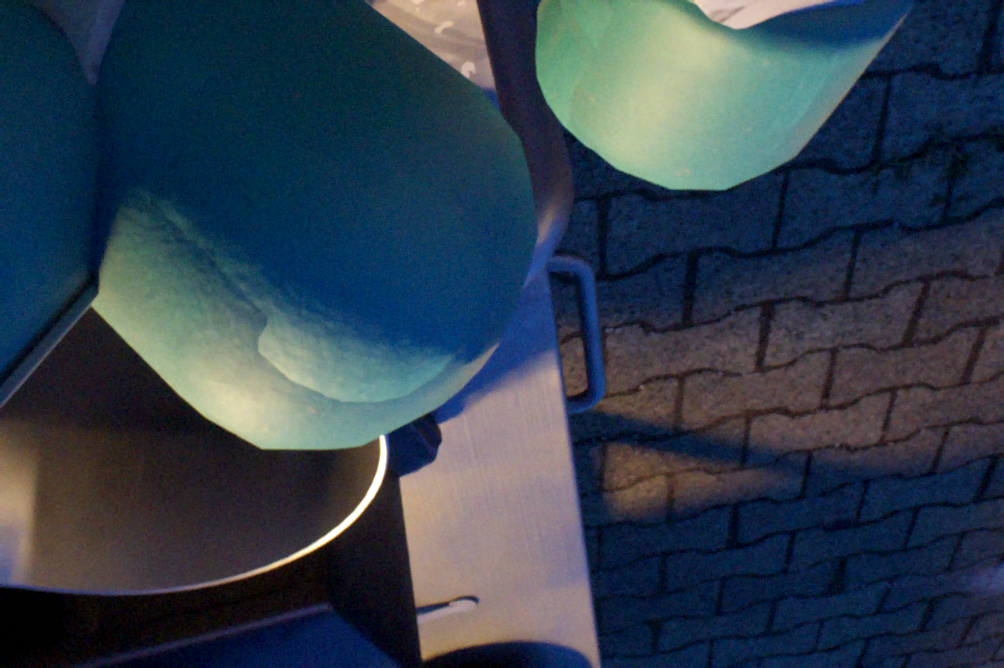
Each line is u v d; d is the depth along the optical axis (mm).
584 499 2294
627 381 2062
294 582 510
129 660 516
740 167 91
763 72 81
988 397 2192
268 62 66
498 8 346
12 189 62
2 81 64
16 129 63
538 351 594
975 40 1624
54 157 64
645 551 2447
